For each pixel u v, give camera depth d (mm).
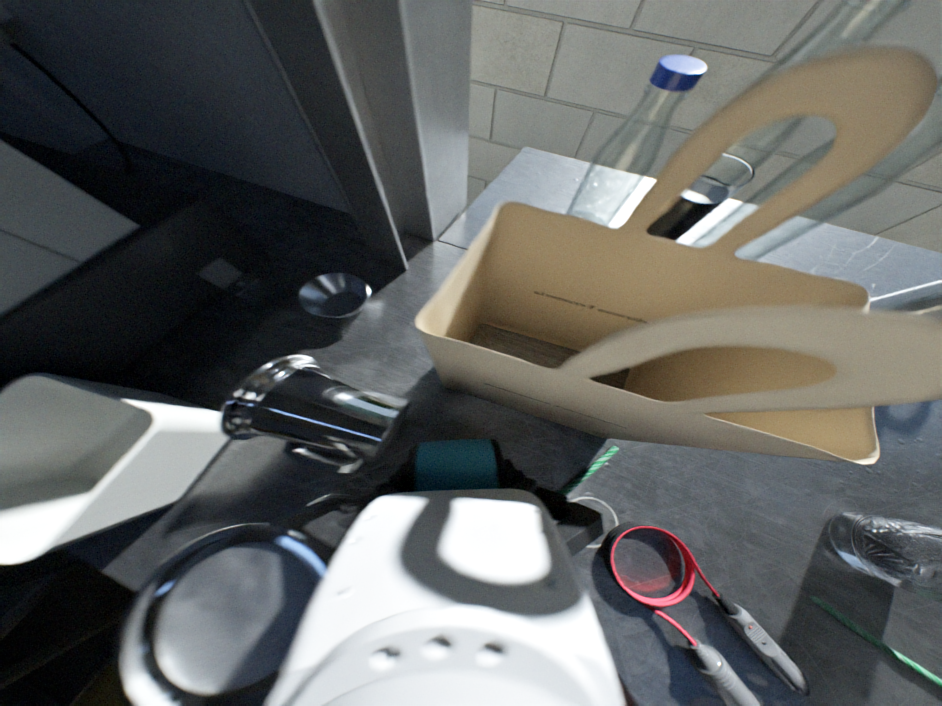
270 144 336
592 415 186
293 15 142
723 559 247
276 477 265
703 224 412
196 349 316
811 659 221
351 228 394
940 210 954
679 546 245
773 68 806
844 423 116
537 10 872
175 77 294
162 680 131
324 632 70
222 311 336
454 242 388
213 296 341
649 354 74
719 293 169
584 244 166
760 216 119
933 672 220
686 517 259
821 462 281
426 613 62
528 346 326
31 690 742
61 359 255
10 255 206
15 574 719
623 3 798
